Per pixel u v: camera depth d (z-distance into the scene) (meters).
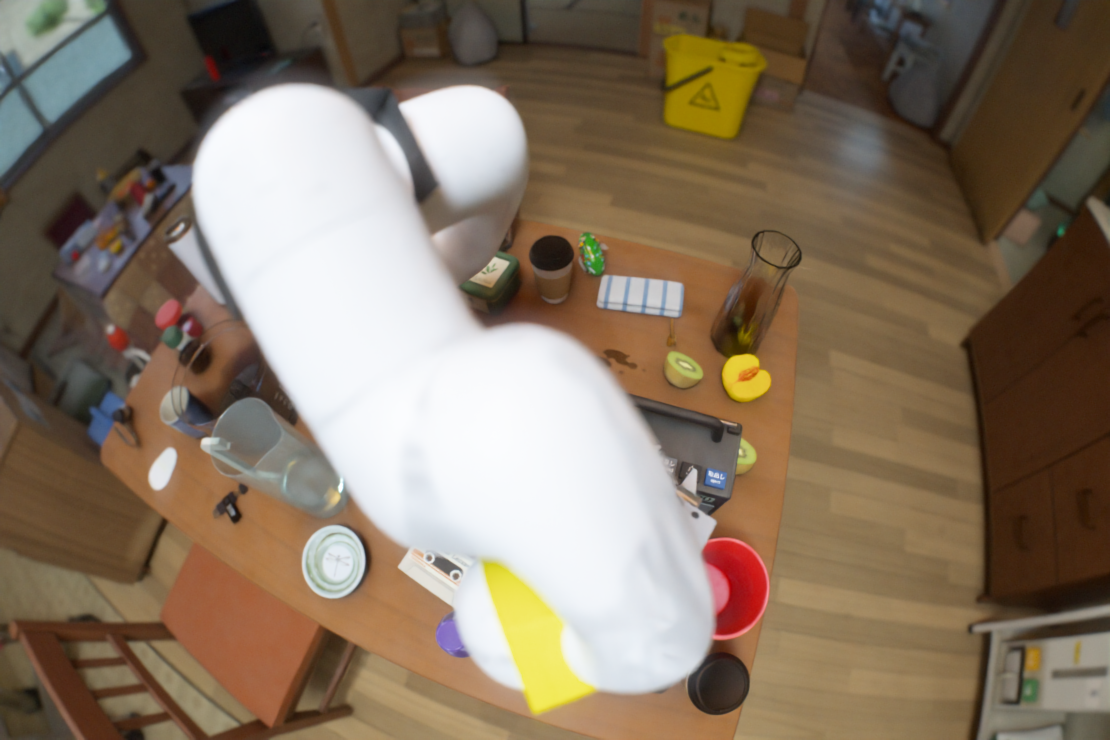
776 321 0.714
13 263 1.371
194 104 2.227
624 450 0.142
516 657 0.161
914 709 0.916
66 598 0.995
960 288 1.677
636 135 2.137
